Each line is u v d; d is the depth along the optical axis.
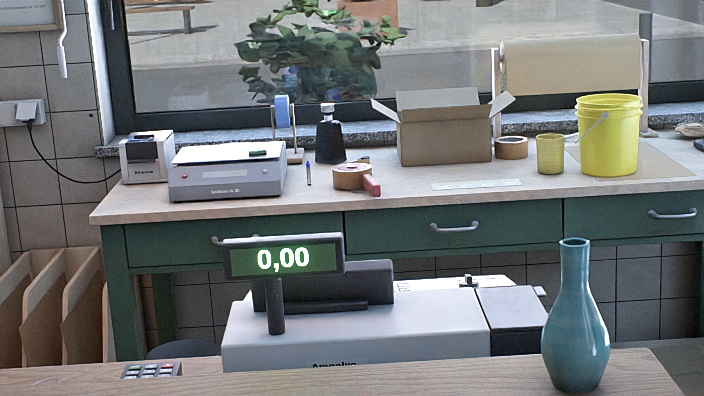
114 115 3.454
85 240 3.386
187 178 2.732
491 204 2.698
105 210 2.704
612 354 1.098
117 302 2.740
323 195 2.729
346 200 2.664
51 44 3.222
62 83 3.254
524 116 3.393
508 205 2.700
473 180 2.797
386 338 1.179
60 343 3.180
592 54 3.135
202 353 3.140
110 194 2.876
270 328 1.198
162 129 3.470
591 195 2.673
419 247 2.724
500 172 2.869
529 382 1.042
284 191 2.796
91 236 3.383
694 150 2.999
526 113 3.444
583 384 1.002
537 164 2.833
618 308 3.486
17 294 3.201
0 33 3.210
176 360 1.630
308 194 2.749
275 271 1.175
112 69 3.415
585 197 2.699
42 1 3.184
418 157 2.992
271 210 2.665
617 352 1.102
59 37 3.050
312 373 1.094
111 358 2.960
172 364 1.506
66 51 3.229
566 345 0.989
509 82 3.147
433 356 1.186
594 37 3.156
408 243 2.720
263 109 3.460
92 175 3.331
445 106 3.151
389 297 1.272
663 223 2.722
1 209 3.325
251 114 3.463
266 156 2.772
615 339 3.517
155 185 2.952
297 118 3.470
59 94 3.263
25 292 2.972
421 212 2.700
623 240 2.735
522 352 1.187
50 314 3.132
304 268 1.175
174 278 3.425
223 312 3.459
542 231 2.720
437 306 1.261
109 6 3.325
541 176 2.797
